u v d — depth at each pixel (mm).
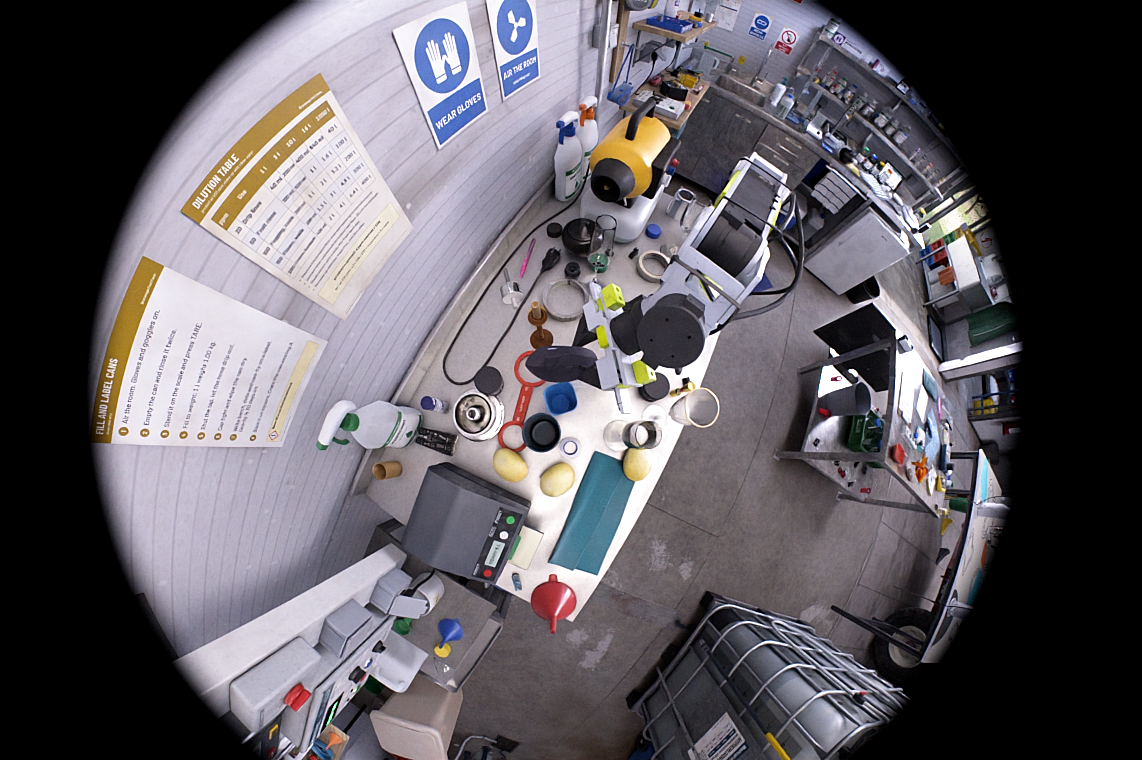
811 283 1681
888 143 629
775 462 1455
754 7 509
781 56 705
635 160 451
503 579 580
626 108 790
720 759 446
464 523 482
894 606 1134
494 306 695
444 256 543
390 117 238
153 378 116
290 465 372
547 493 570
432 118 292
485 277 699
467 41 223
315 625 231
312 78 122
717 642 964
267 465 319
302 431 381
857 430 1218
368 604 418
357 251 335
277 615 193
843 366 1543
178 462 161
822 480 1419
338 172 231
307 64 107
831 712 324
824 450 1217
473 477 589
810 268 1632
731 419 1508
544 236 732
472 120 357
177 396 149
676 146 479
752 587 1315
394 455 632
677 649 1203
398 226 381
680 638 1273
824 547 1329
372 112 212
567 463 627
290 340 294
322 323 341
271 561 358
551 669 1252
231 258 166
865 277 1298
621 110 839
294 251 239
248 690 91
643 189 519
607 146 452
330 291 326
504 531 502
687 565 1365
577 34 359
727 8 596
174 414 149
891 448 680
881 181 829
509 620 1321
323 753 374
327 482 492
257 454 294
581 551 589
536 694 1211
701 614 1299
